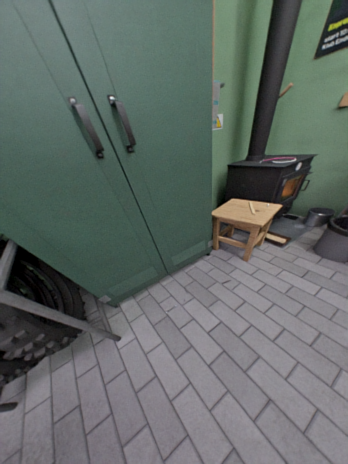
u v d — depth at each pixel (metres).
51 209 0.444
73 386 0.652
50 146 0.369
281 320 0.753
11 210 0.397
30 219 0.431
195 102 0.488
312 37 0.878
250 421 0.511
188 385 0.607
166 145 0.517
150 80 0.398
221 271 1.064
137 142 0.465
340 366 0.591
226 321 0.785
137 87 0.393
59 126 0.358
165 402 0.575
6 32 0.261
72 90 0.337
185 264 1.052
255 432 0.491
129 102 0.401
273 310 0.797
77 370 0.698
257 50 0.957
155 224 0.693
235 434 0.493
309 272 0.958
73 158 0.405
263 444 0.471
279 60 0.788
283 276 0.960
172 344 0.732
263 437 0.481
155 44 0.366
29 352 0.481
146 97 0.414
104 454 0.497
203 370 0.637
